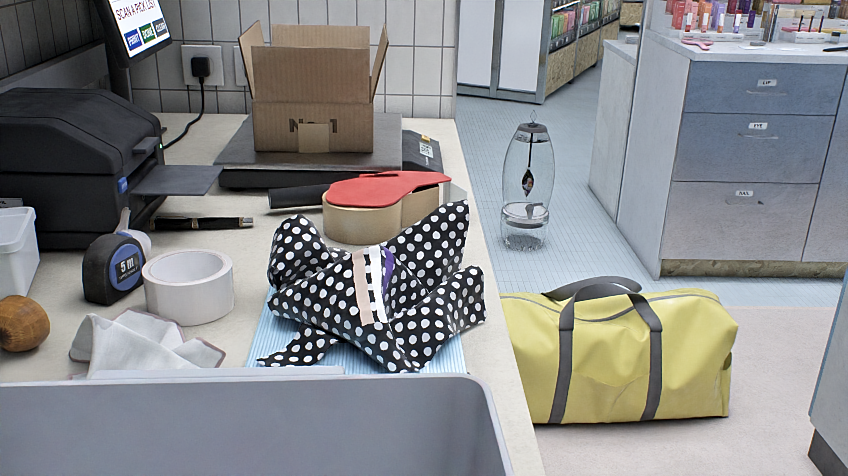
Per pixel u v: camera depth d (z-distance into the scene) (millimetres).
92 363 660
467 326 805
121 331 684
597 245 3316
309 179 1174
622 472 1953
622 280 2112
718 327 2062
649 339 2040
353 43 1375
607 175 3699
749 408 2229
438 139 1500
